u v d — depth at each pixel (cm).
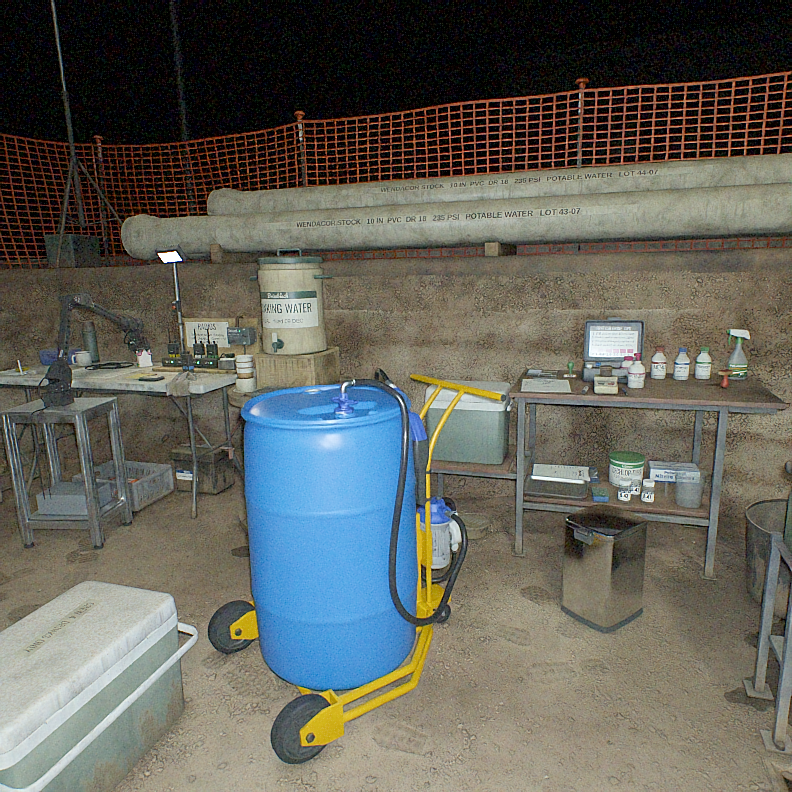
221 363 331.0
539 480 286.1
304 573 164.1
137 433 427.7
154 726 166.9
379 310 388.3
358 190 459.0
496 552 274.3
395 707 179.6
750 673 190.5
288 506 161.1
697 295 331.2
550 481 284.4
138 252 472.6
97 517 284.1
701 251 328.9
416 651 184.2
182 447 358.4
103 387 315.5
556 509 261.5
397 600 171.1
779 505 246.0
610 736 166.5
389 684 189.5
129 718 157.2
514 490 341.3
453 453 276.9
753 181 378.5
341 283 396.0
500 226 384.4
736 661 196.3
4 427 276.6
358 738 168.1
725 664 195.0
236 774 157.2
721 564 258.6
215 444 362.9
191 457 349.9
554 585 245.1
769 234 376.4
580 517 219.2
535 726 170.8
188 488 356.8
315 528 160.8
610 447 338.1
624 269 339.7
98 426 440.5
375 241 415.8
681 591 238.2
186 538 296.4
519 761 158.9
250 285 413.5
